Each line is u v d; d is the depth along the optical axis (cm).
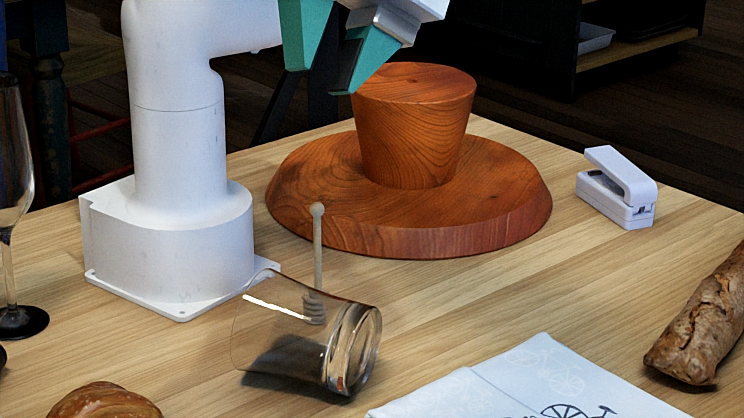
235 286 109.5
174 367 99.0
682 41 483.2
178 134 103.3
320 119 277.2
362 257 117.3
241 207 109.0
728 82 438.3
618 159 127.0
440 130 121.7
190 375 98.0
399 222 118.1
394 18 65.4
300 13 62.3
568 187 133.3
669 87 432.2
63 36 271.3
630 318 107.5
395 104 119.6
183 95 102.0
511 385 95.7
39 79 274.0
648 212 124.4
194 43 100.7
